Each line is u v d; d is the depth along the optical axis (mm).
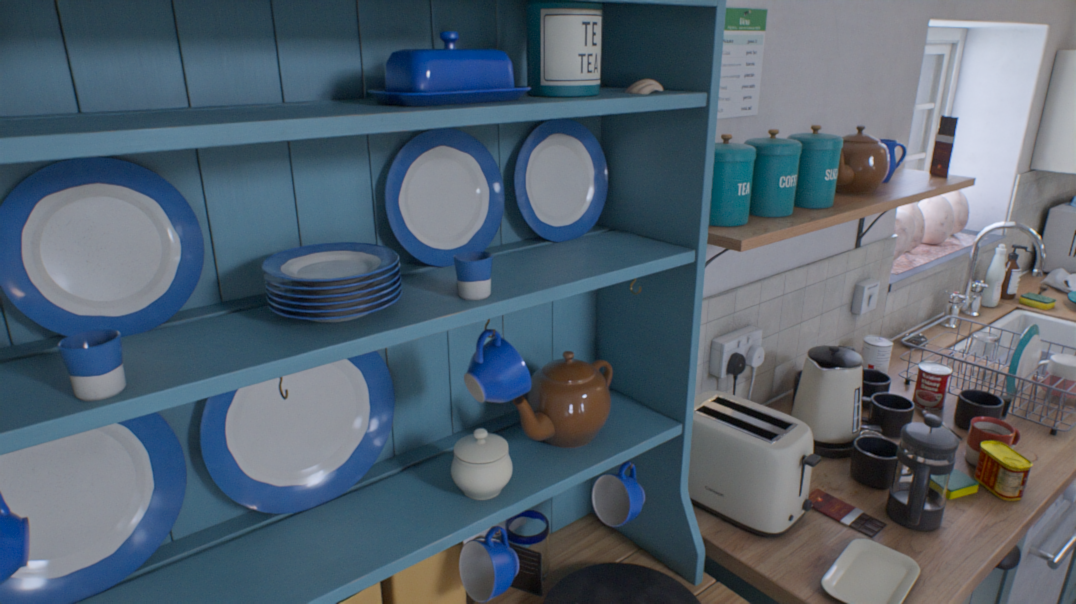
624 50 1134
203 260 829
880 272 2084
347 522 963
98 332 660
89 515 840
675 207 1122
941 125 1808
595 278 982
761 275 1702
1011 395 1810
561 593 1218
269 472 968
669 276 1163
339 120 696
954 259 2398
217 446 908
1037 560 1722
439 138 1006
